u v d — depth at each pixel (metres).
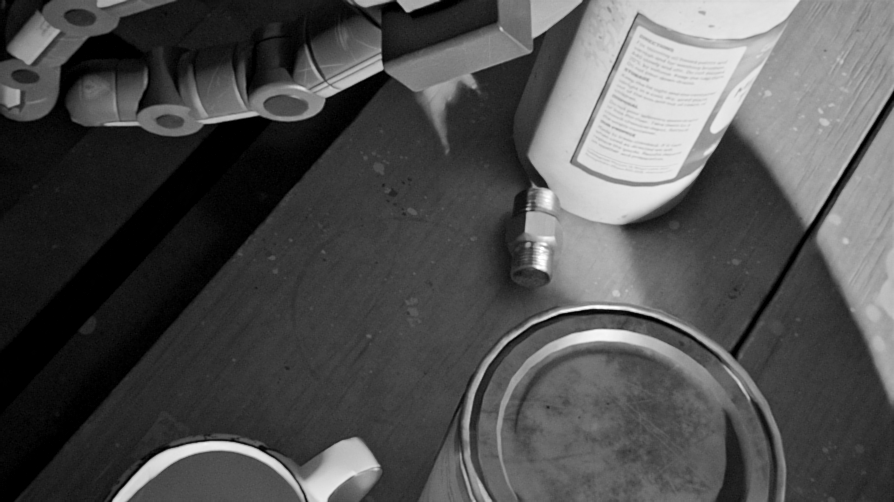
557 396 0.547
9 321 1.264
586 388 0.551
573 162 0.711
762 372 0.718
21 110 0.424
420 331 0.696
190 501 0.625
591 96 0.676
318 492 0.585
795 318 0.736
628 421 0.547
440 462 0.570
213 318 0.680
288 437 0.659
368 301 0.699
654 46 0.636
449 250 0.720
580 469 0.535
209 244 1.646
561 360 0.556
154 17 1.454
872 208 0.777
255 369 0.672
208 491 0.626
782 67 0.814
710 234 0.752
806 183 0.778
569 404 0.546
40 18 0.386
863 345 0.736
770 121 0.794
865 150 0.797
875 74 0.823
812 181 0.780
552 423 0.542
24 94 0.417
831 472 0.698
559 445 0.538
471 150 0.750
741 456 0.550
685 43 0.630
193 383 0.663
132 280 1.608
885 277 0.758
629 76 0.654
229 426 0.657
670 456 0.544
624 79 0.657
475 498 0.520
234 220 1.666
